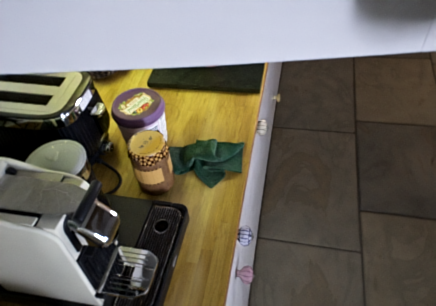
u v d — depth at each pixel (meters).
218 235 0.775
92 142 0.857
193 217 0.806
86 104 0.824
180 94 1.063
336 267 1.680
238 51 0.192
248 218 1.213
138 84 1.104
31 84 0.839
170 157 0.884
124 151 0.941
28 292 0.684
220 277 0.720
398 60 2.533
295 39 0.187
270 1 0.174
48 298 0.683
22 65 0.201
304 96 2.387
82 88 0.819
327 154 2.080
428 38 0.186
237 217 0.798
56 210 0.518
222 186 0.851
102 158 0.932
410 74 2.438
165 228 0.781
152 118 0.851
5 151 0.861
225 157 0.877
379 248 1.722
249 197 1.187
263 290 1.637
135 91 0.907
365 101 2.317
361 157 2.050
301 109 2.316
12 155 0.863
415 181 1.932
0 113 0.785
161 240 0.765
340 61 2.576
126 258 0.672
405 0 0.173
